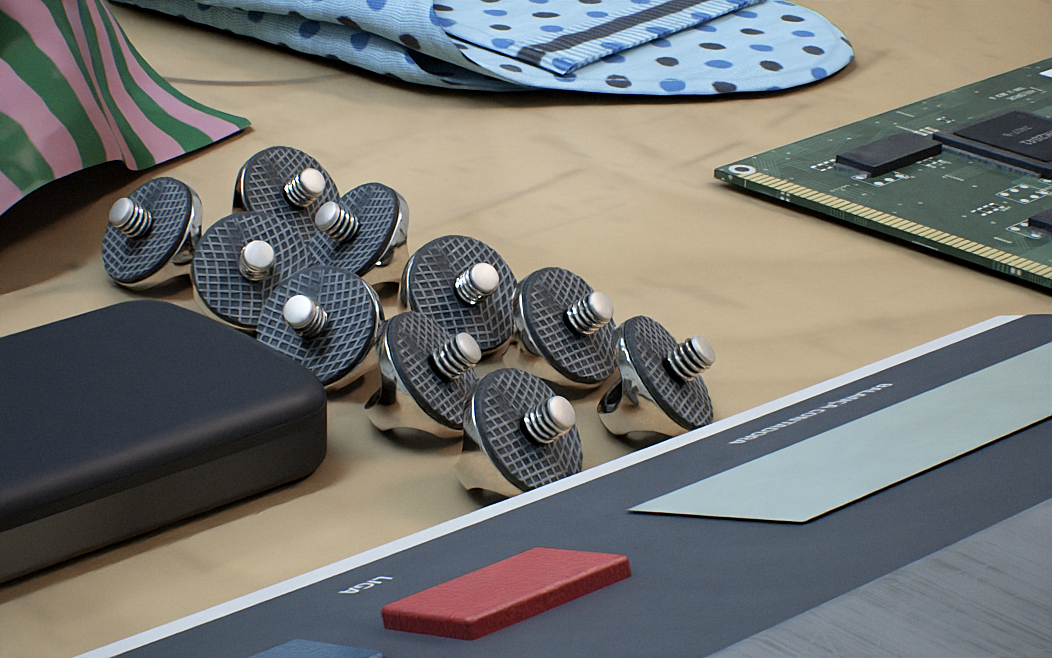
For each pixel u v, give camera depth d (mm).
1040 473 303
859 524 296
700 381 424
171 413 385
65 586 366
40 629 354
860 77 606
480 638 278
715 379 441
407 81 586
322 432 399
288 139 552
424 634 284
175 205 467
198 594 365
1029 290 483
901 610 232
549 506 336
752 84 587
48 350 405
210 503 386
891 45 632
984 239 497
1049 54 630
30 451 371
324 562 376
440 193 523
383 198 469
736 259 494
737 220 514
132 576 370
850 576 275
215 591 366
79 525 369
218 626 305
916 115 568
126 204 465
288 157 490
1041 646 226
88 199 515
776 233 507
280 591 318
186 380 396
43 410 384
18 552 363
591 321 430
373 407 411
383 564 321
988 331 398
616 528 317
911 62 619
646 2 626
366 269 464
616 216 514
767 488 320
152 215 470
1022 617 231
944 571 239
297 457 395
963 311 472
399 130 560
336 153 544
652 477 341
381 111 572
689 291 478
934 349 394
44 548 366
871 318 468
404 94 584
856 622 230
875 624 229
